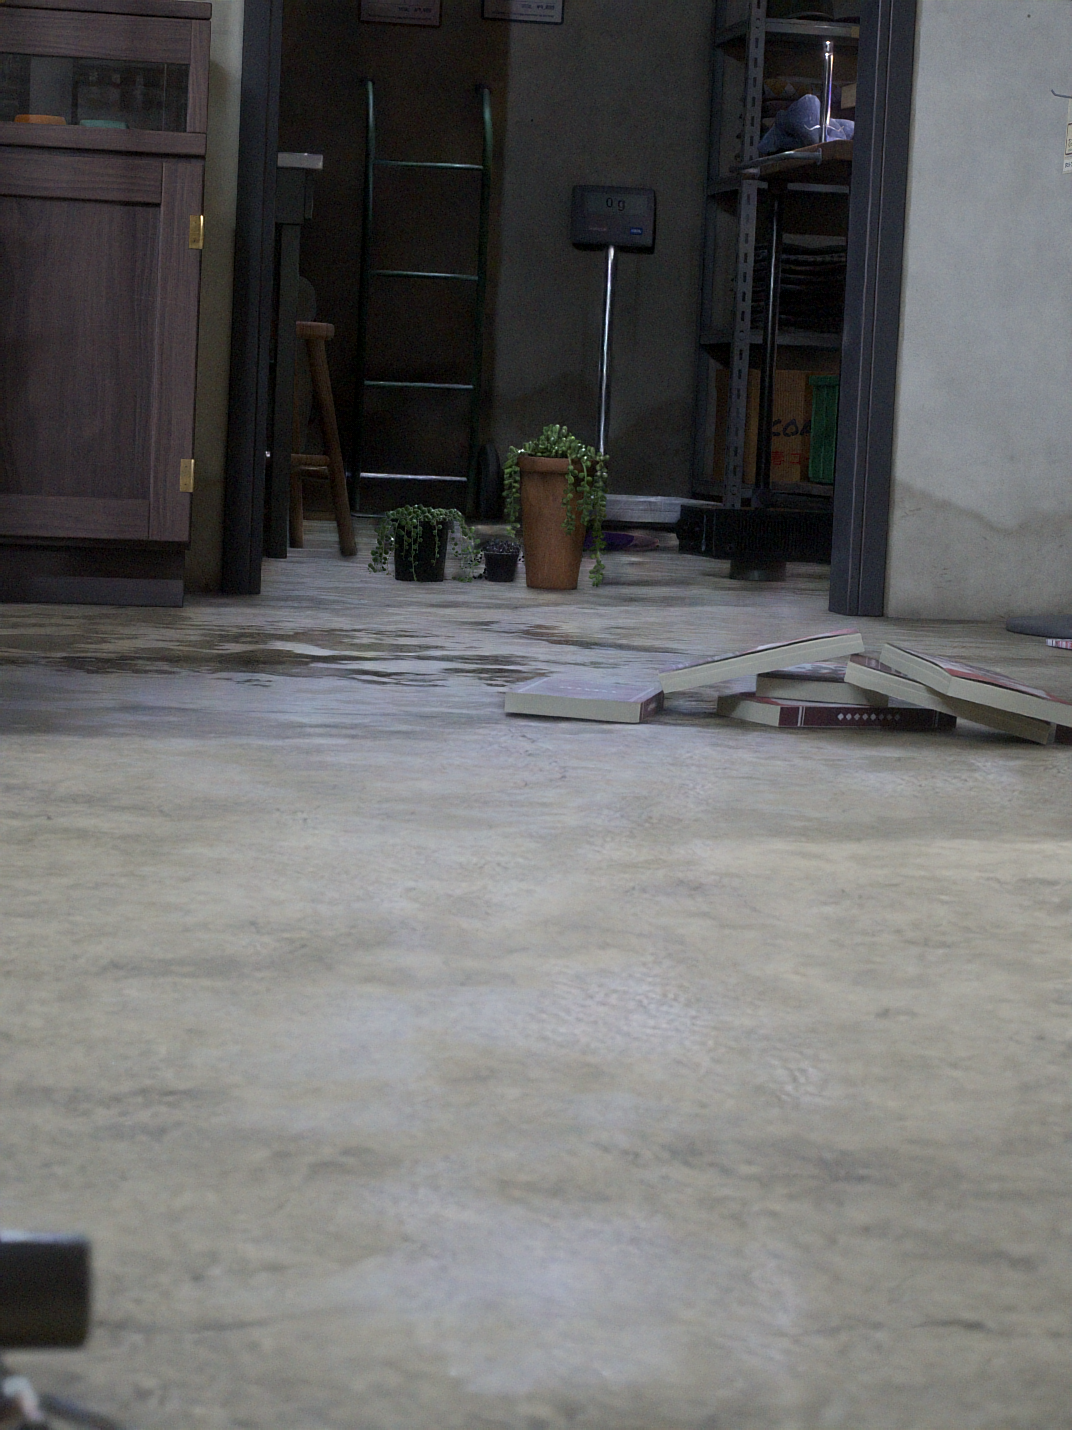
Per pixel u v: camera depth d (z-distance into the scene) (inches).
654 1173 53.78
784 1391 41.99
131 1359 42.06
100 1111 56.49
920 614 216.96
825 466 309.53
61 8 186.28
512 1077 61.00
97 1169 52.26
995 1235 50.68
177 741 117.65
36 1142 53.93
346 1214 50.10
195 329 188.77
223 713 128.92
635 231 375.60
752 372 365.52
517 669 157.85
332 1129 55.93
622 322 379.98
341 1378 41.66
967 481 216.75
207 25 187.89
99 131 187.27
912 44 213.28
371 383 368.37
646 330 380.54
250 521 208.52
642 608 213.29
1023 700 130.10
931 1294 47.04
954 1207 52.39
